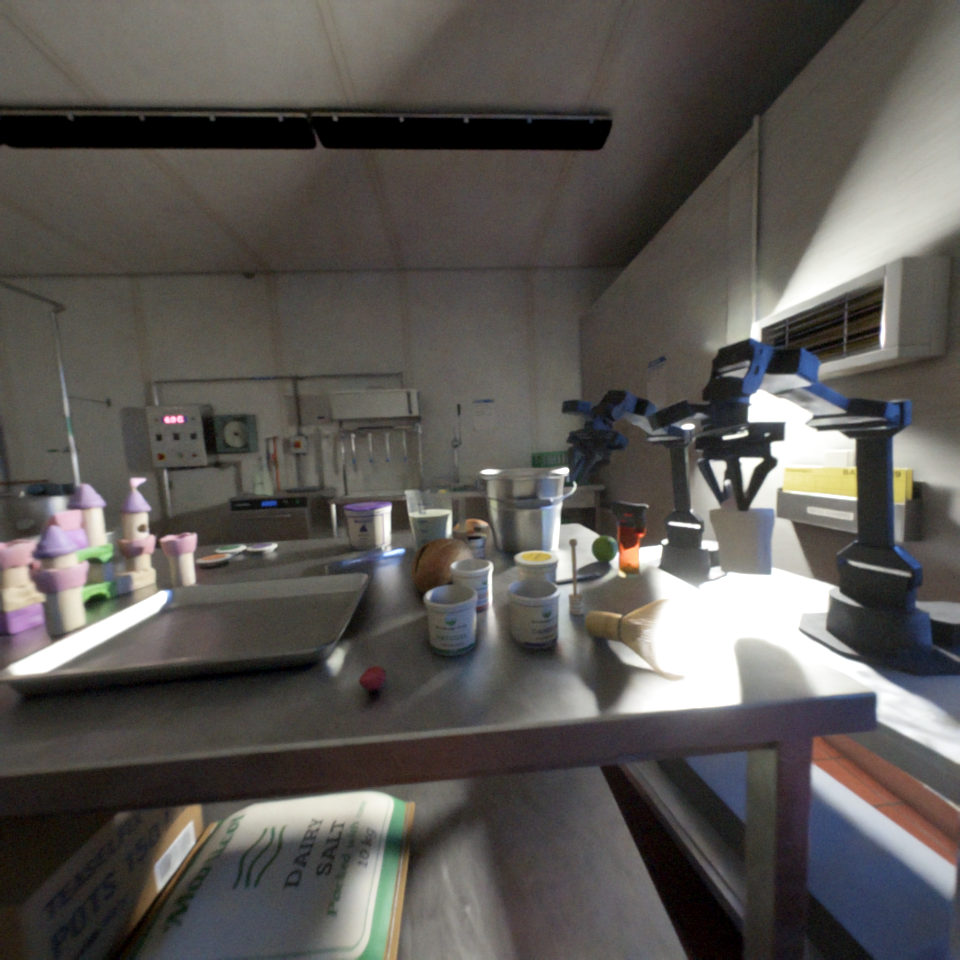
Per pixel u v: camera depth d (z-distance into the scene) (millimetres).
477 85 1663
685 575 993
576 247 3026
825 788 828
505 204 2464
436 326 3311
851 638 625
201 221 2492
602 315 2884
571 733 301
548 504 750
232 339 3212
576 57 1564
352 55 1516
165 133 1723
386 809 804
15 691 363
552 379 3416
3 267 2927
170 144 1779
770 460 435
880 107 994
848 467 1088
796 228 1250
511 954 612
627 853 756
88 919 587
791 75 1684
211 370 3222
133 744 297
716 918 790
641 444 2377
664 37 1504
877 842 713
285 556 881
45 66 1504
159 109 1705
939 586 922
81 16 1345
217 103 1690
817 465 1219
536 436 3452
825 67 1130
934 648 601
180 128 1710
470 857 763
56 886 548
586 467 722
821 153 1155
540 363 3397
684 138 2002
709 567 1022
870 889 639
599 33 1478
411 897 698
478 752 297
